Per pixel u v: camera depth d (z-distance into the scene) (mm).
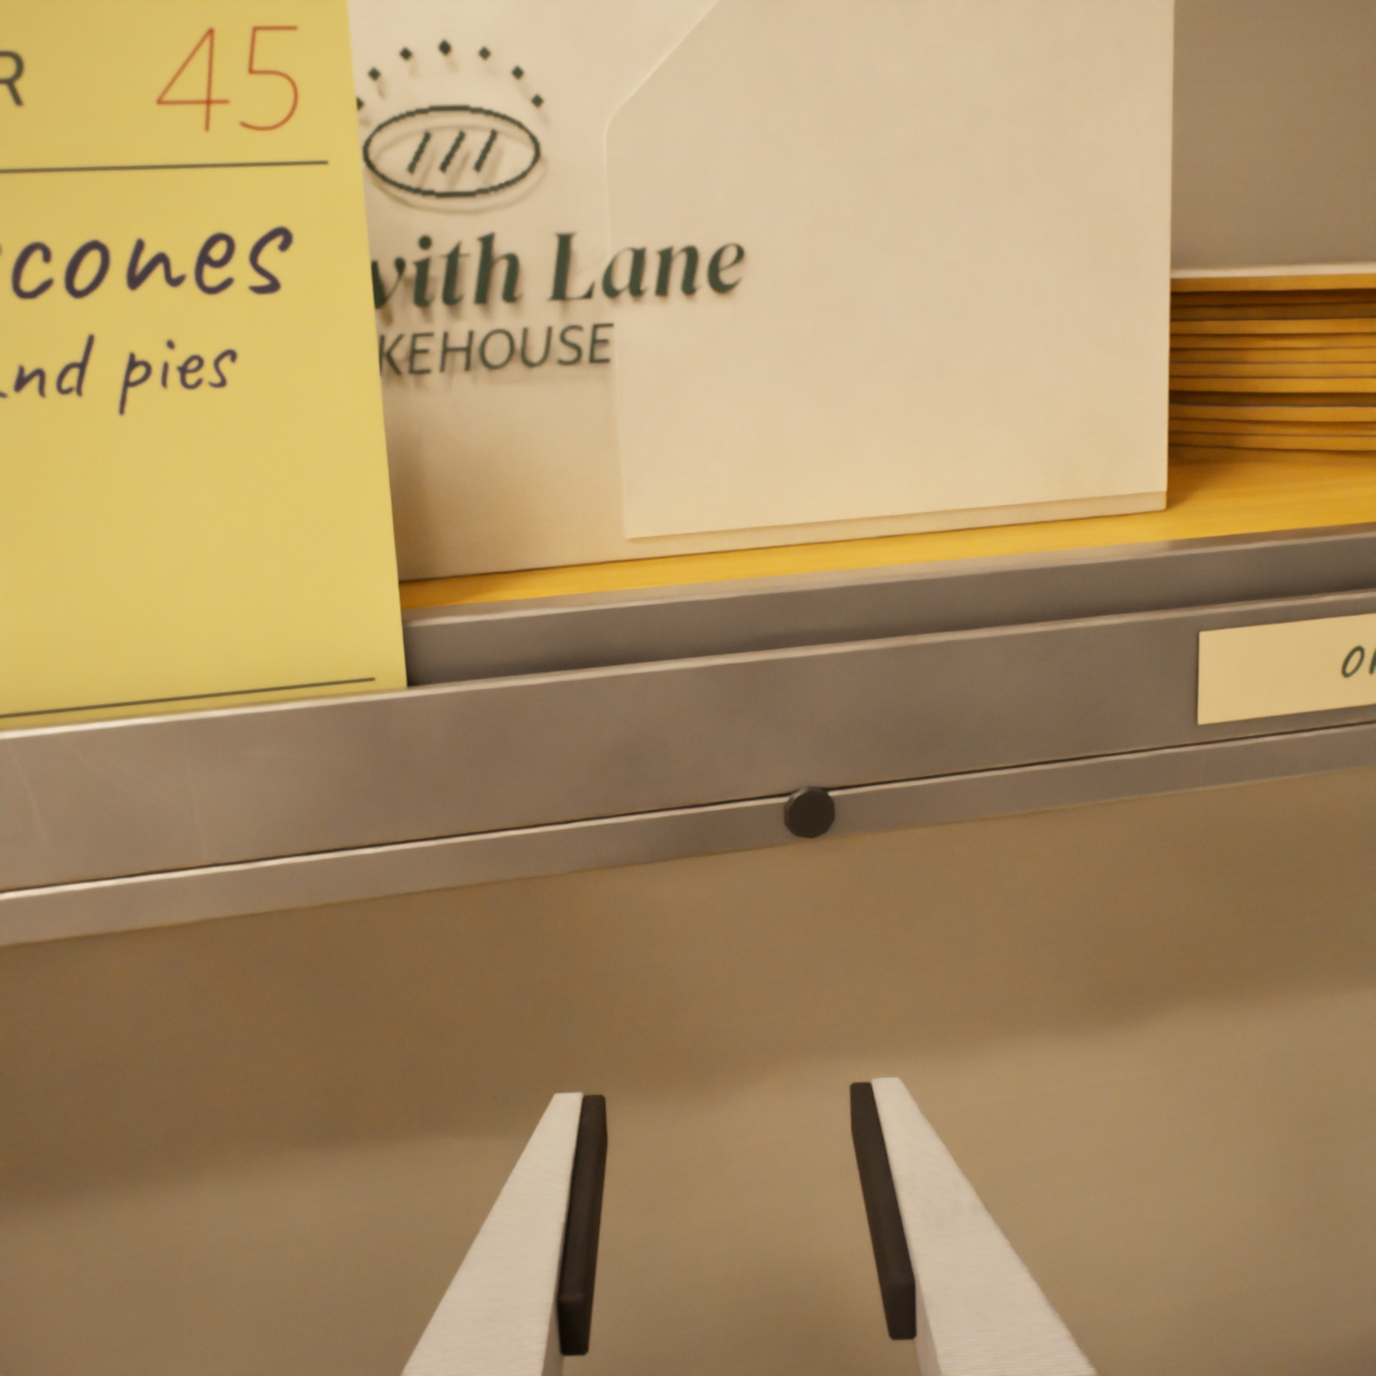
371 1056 597
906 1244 133
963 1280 125
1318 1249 724
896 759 272
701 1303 651
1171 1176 697
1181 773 287
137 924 246
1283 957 689
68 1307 587
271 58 234
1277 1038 697
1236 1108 698
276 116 236
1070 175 309
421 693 250
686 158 288
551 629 263
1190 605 292
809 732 268
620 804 262
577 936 608
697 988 624
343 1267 610
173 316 237
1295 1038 699
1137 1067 682
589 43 280
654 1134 632
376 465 248
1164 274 319
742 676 263
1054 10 302
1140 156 312
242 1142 591
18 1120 569
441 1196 614
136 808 243
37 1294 583
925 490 313
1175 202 611
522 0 276
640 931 614
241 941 577
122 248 234
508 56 277
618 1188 632
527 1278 128
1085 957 665
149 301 236
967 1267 127
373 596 251
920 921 643
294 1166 598
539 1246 132
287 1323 609
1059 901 657
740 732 265
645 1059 624
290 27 234
